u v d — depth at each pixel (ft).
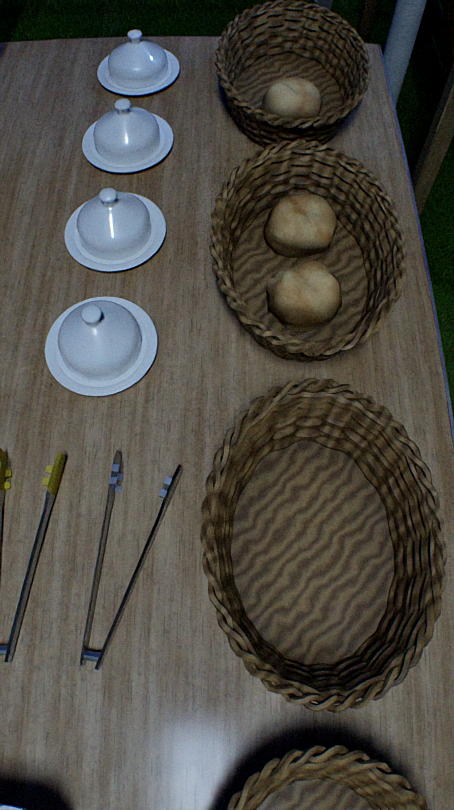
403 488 1.618
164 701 1.521
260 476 1.756
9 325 1.973
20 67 2.530
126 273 2.057
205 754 1.467
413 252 2.108
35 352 1.932
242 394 1.878
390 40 3.310
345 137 2.341
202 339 1.954
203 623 1.605
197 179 2.235
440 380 1.904
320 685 1.392
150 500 1.741
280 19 2.424
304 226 1.945
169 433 1.824
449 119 4.008
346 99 2.362
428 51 6.435
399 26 3.191
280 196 2.147
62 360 1.895
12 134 2.344
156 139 2.223
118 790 1.426
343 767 1.277
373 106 2.426
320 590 1.626
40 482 1.759
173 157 2.282
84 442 1.810
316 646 1.566
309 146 2.007
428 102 6.045
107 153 2.202
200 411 1.854
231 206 1.959
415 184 4.638
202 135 2.334
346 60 2.359
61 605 1.618
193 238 2.119
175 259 2.081
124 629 1.595
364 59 2.229
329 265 2.058
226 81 2.149
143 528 1.708
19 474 1.767
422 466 1.544
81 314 1.741
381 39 6.431
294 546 1.675
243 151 2.298
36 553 1.630
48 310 1.996
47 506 1.665
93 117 2.380
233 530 1.692
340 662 1.531
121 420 1.840
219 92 2.445
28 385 1.885
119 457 1.762
